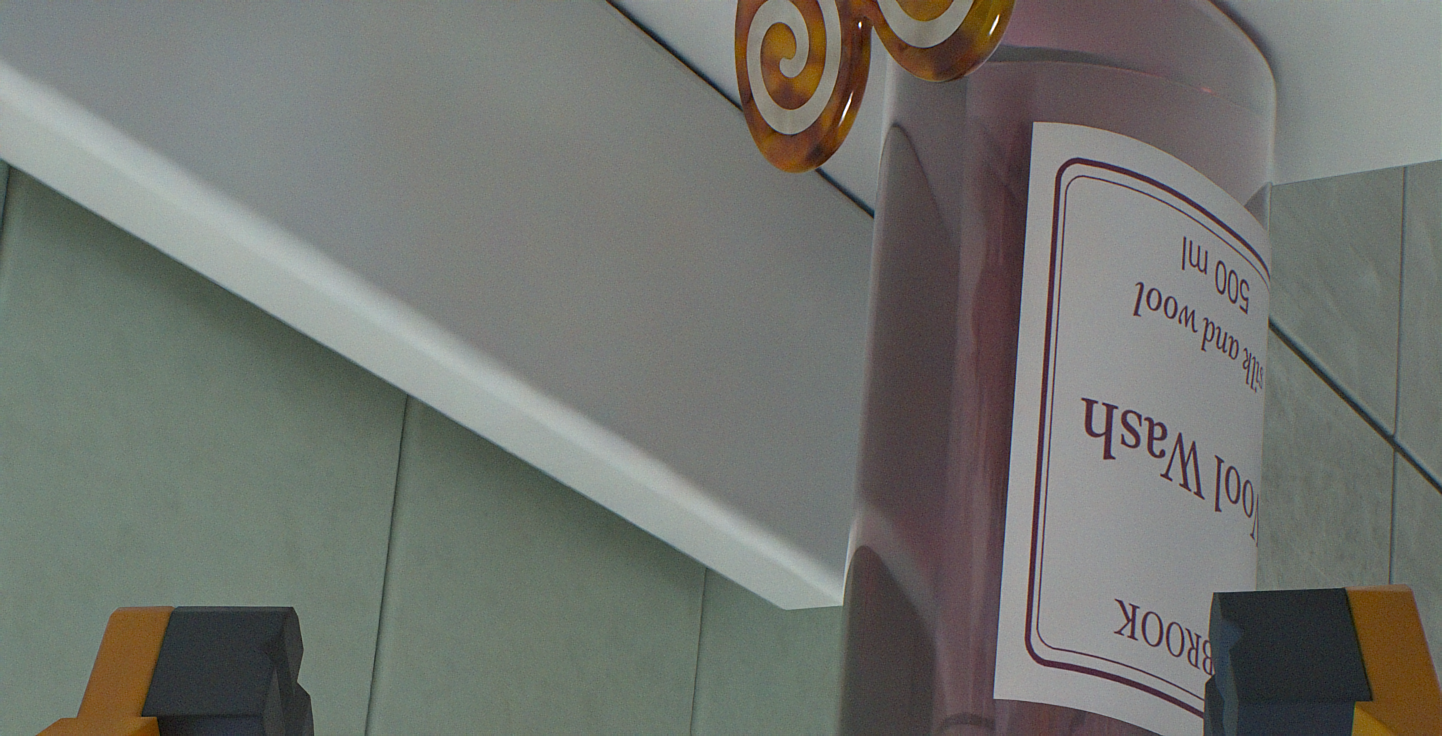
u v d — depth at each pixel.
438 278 0.462
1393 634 0.224
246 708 0.231
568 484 0.518
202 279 0.463
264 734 0.232
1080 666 0.440
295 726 0.246
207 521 0.460
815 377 0.555
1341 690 0.220
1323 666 0.222
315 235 0.439
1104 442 0.449
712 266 0.528
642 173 0.511
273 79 0.433
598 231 0.499
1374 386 0.893
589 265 0.496
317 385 0.484
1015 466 0.447
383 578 0.496
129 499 0.447
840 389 0.562
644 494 0.517
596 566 0.545
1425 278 0.938
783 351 0.546
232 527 0.465
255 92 0.430
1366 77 0.503
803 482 0.549
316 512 0.482
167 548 0.453
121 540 0.445
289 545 0.476
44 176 0.416
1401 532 0.905
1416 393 0.924
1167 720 0.448
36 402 0.432
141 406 0.450
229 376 0.467
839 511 0.559
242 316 0.470
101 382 0.443
